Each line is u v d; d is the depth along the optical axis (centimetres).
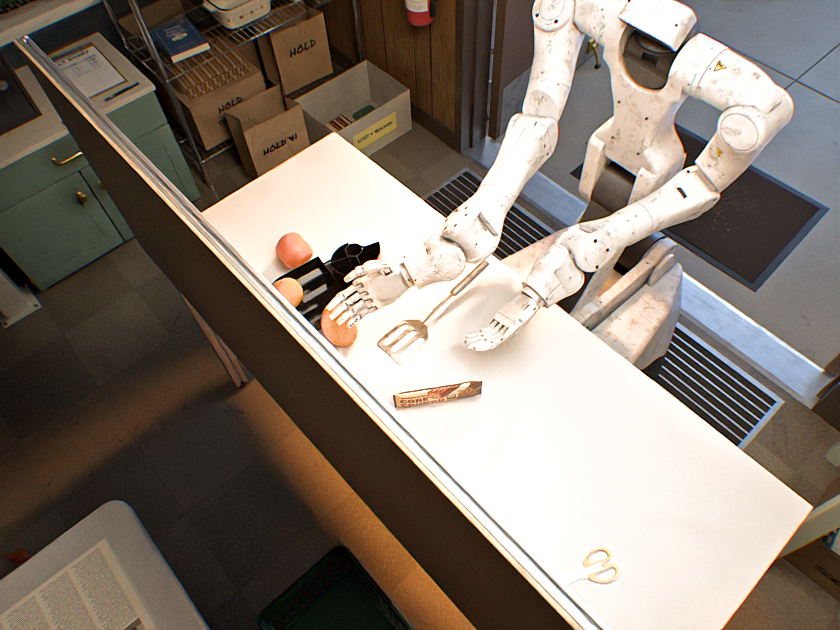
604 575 115.3
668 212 137.1
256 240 161.4
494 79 262.2
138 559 120.5
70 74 223.5
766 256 247.7
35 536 196.4
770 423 210.2
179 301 244.3
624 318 189.6
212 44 244.4
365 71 292.4
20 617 114.2
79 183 224.0
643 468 126.1
